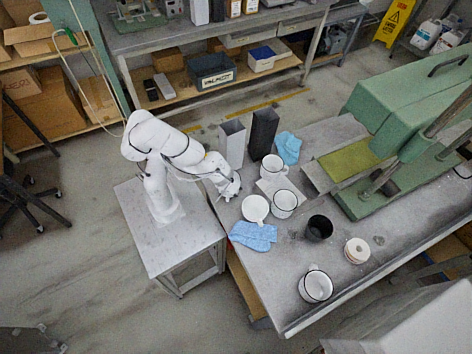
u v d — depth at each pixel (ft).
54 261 5.450
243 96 8.492
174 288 4.163
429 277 5.507
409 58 10.021
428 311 1.880
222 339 4.782
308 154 3.725
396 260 2.801
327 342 2.639
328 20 7.451
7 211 5.620
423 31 8.788
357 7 7.899
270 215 3.184
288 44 9.346
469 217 2.996
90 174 6.669
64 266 5.402
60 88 6.135
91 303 5.038
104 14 5.743
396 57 10.030
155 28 5.478
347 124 4.082
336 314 5.067
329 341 2.579
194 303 5.100
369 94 2.310
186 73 7.929
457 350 1.751
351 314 5.075
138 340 4.731
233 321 4.949
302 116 8.067
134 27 5.404
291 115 8.076
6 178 4.080
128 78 5.681
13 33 4.659
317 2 6.370
